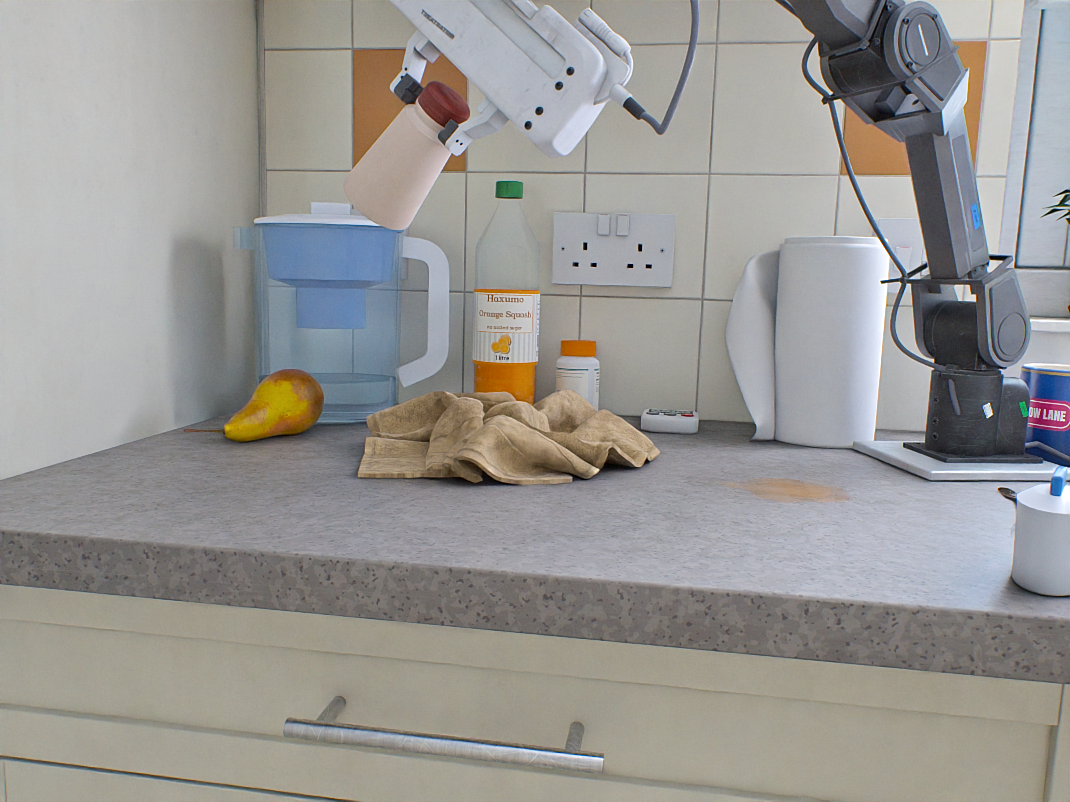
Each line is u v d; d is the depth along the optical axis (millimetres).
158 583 547
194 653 599
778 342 958
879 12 695
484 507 649
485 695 568
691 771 552
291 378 895
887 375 1047
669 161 1054
